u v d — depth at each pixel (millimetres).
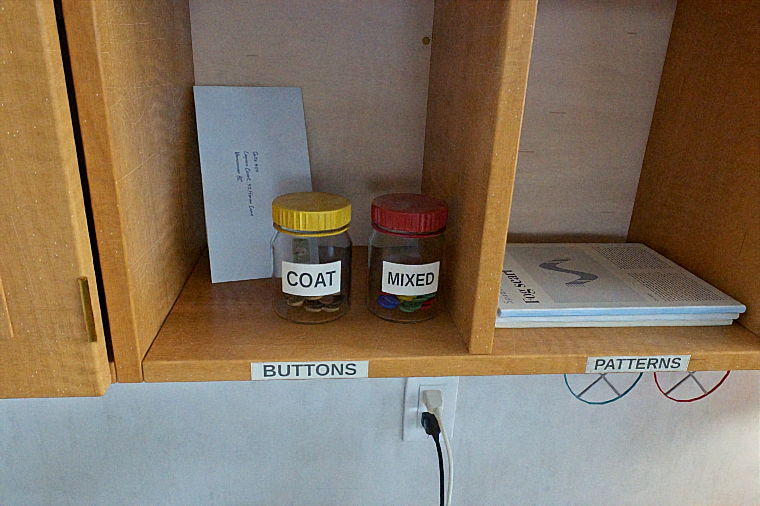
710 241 522
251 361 397
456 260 455
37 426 685
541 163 621
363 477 766
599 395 757
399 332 445
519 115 355
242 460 735
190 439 715
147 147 402
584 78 592
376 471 765
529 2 331
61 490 722
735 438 812
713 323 478
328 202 441
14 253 332
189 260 533
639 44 585
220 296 492
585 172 630
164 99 445
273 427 721
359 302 493
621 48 584
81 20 308
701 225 534
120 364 387
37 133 310
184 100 511
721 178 508
